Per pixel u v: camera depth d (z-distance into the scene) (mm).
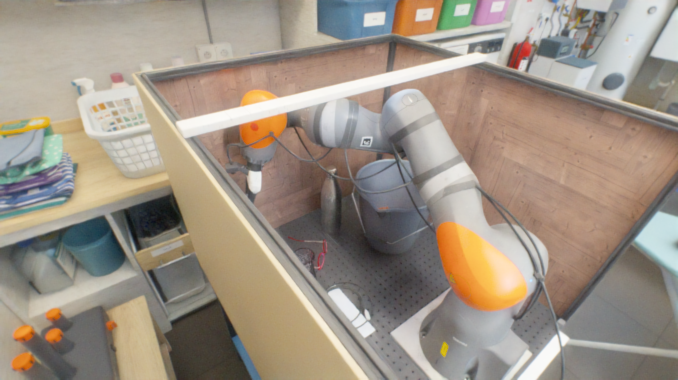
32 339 914
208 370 1598
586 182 874
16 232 1100
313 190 1382
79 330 1176
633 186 794
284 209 1336
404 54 1206
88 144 1452
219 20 1662
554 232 992
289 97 666
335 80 1159
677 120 687
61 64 1404
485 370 849
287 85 1055
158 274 1590
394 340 993
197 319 1804
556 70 3356
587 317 1898
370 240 1246
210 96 926
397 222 1104
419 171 799
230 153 1056
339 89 710
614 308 1952
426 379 911
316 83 1118
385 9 1476
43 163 1103
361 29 1464
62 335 1088
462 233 709
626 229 838
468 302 701
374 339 997
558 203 952
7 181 1041
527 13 3131
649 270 2192
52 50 1365
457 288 708
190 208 798
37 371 869
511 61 3302
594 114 805
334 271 1193
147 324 1304
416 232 1175
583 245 938
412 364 942
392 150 852
